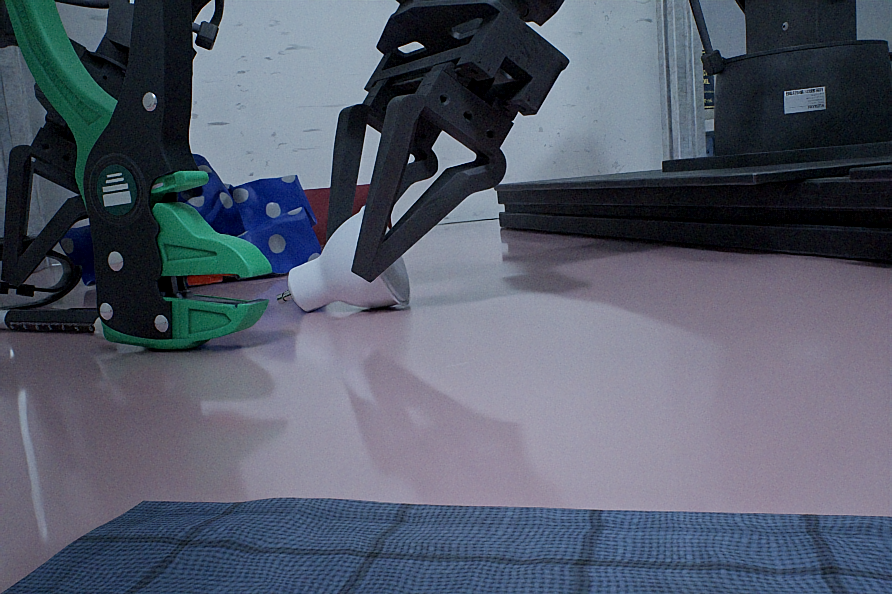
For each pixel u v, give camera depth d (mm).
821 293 328
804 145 601
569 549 125
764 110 608
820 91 591
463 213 1049
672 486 149
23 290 521
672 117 1056
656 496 145
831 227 422
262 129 954
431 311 367
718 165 602
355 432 198
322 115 966
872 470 149
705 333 274
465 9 327
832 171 441
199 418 223
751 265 424
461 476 163
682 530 128
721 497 143
